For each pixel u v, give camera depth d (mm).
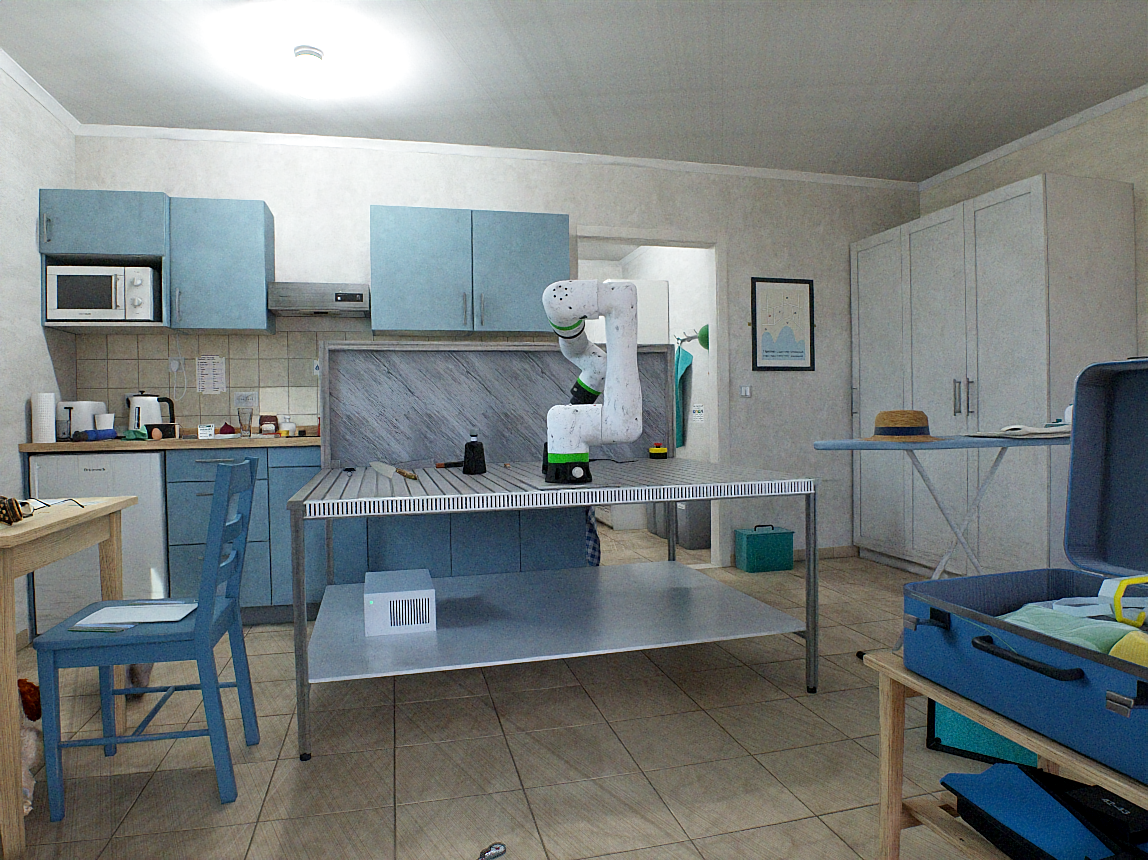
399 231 3711
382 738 2166
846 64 3136
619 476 2614
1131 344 3389
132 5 2549
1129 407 1474
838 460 4728
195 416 3773
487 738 2162
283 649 3014
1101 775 946
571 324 2288
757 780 1880
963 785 1338
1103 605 1220
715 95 3458
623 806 1768
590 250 6794
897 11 2698
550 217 3906
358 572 3432
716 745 2090
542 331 3905
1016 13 2691
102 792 1825
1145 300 3355
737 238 4530
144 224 3341
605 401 2297
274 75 3153
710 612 2697
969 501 3737
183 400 3757
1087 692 988
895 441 2457
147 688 2057
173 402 3745
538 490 2183
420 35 2854
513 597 2970
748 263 4550
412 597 2495
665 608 2765
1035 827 1220
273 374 3867
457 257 3786
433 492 2164
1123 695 874
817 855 1543
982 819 1312
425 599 2507
